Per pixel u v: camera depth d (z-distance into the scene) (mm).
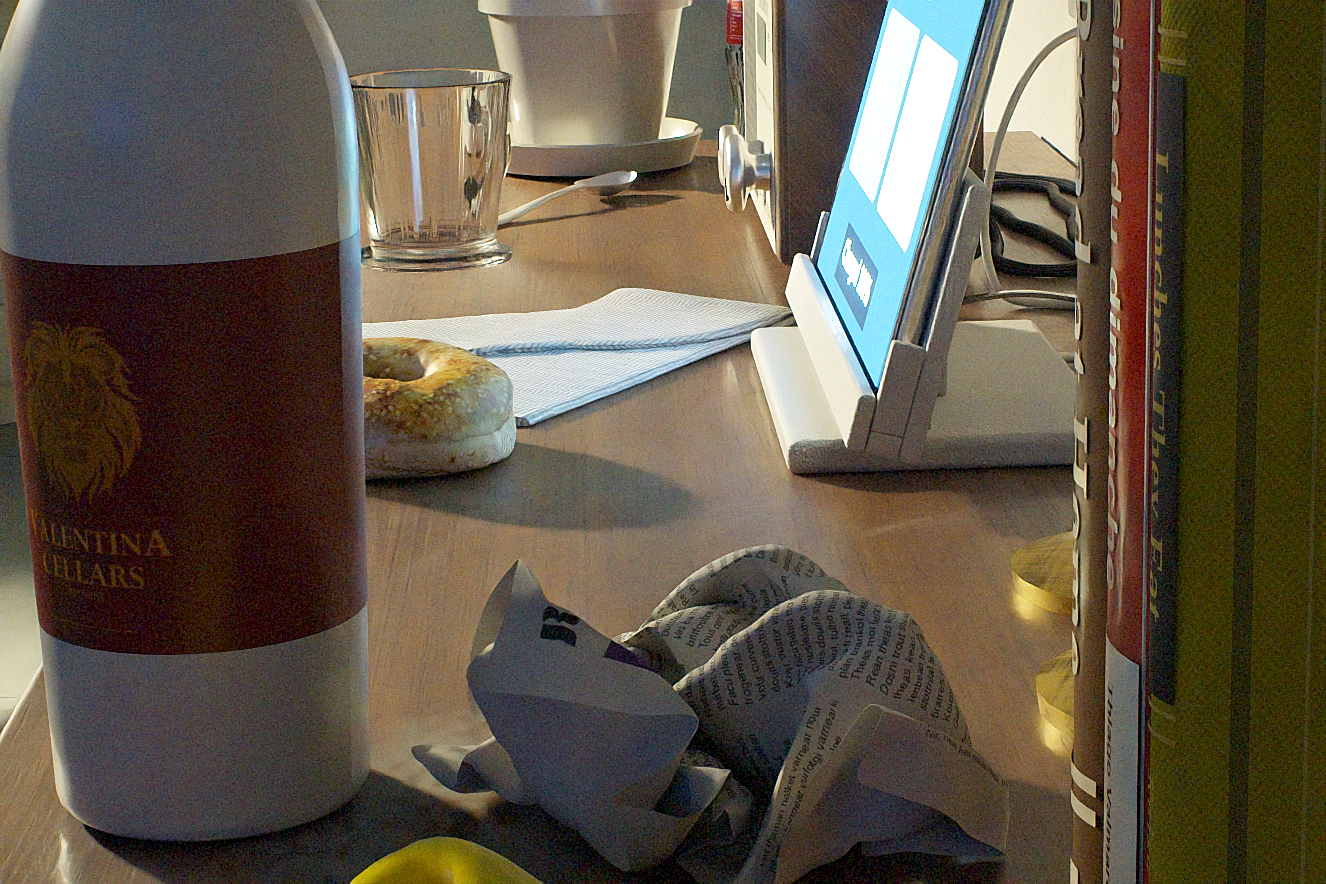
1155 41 481
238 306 635
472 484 987
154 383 636
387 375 1037
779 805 633
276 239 637
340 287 656
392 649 809
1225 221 455
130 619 651
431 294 1328
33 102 630
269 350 641
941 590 851
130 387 636
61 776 679
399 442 981
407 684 779
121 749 661
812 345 1085
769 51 1338
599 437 1048
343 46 4991
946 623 820
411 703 763
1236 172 454
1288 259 457
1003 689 762
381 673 789
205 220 628
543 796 651
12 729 751
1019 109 1898
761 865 629
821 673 644
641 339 1180
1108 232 529
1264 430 463
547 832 669
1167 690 477
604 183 1606
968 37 947
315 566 661
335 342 657
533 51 1653
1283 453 464
